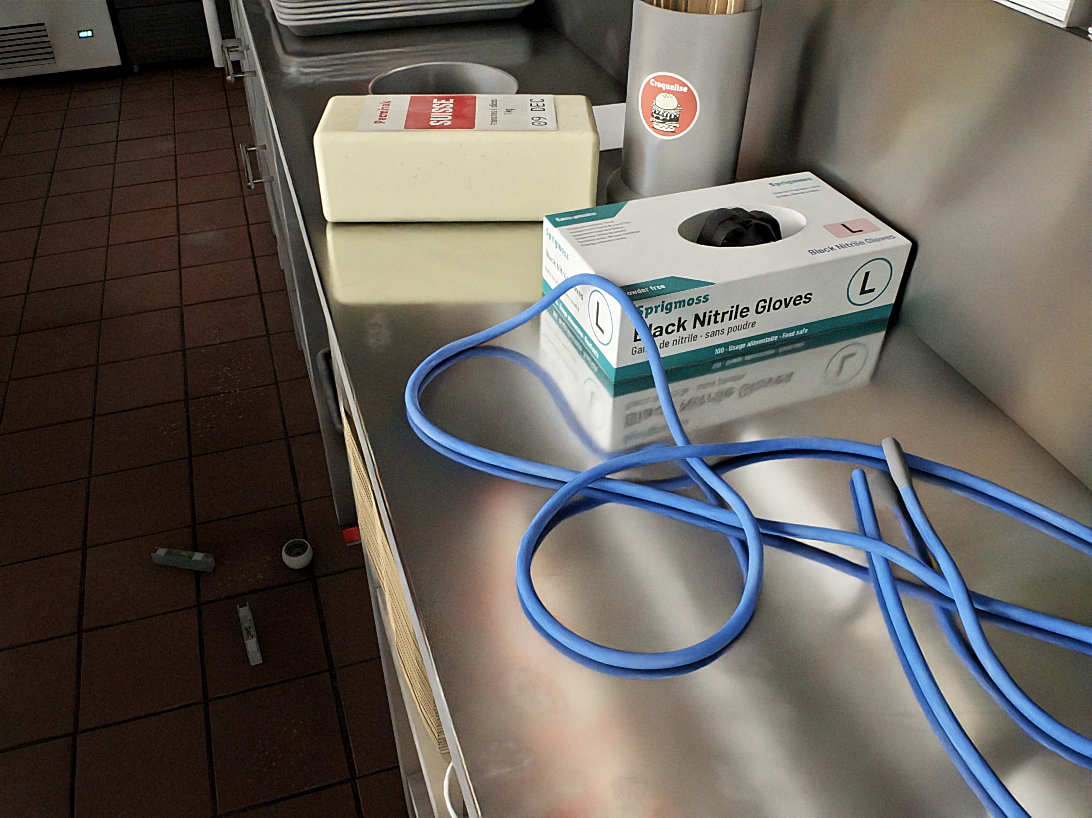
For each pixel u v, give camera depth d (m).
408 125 0.662
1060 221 0.463
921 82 0.539
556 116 0.682
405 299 0.614
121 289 2.315
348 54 1.024
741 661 0.390
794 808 0.337
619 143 0.827
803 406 0.530
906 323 0.599
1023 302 0.498
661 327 0.531
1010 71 0.473
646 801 0.339
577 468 0.485
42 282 2.340
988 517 0.460
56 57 3.434
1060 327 0.477
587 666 0.387
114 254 2.458
